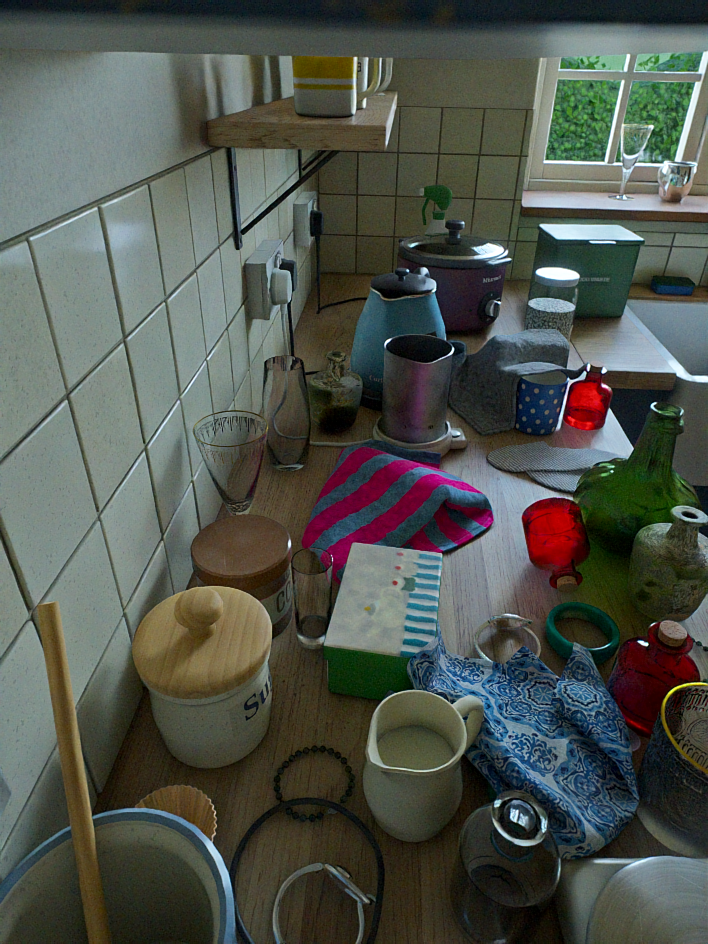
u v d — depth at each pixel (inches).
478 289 52.78
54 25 2.79
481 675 24.35
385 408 37.04
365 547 26.68
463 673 24.39
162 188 22.82
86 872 13.19
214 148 29.74
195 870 13.59
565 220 66.65
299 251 55.89
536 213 65.50
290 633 26.24
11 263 14.09
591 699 22.20
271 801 20.28
